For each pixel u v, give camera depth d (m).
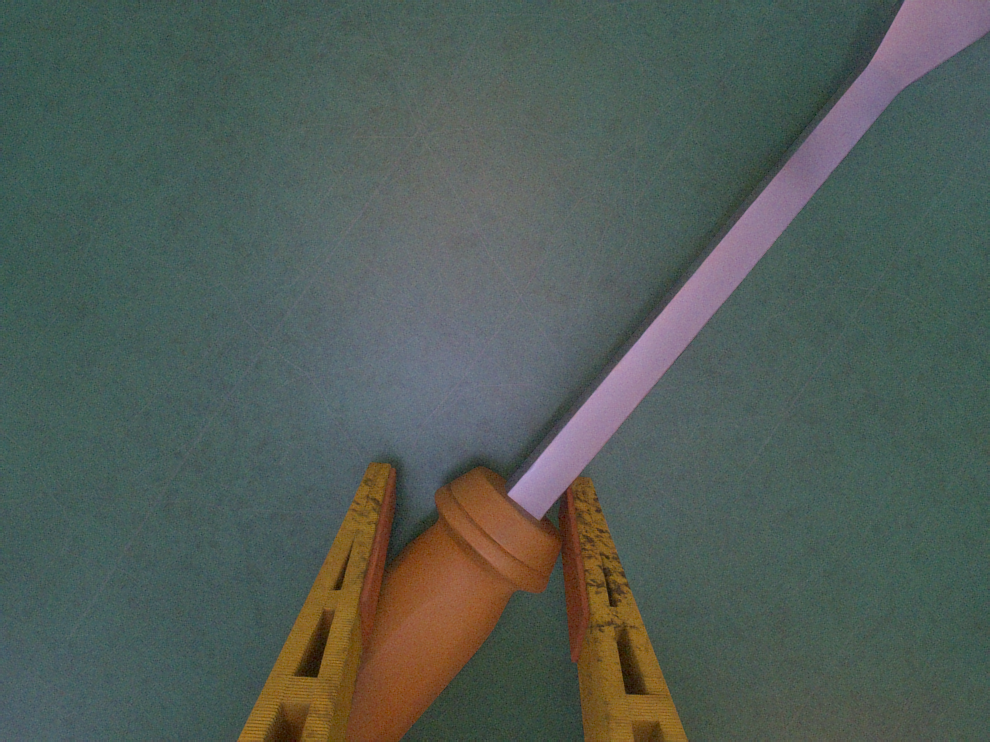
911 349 0.127
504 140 0.123
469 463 0.125
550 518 0.125
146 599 0.123
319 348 0.123
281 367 0.123
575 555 0.100
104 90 0.120
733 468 0.126
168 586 0.123
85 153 0.120
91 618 0.123
